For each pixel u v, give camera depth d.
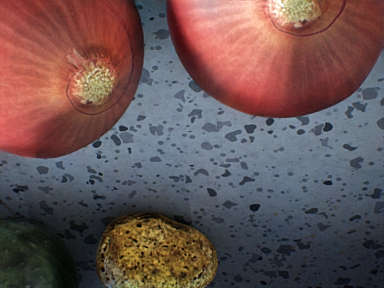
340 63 0.316
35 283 0.452
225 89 0.327
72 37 0.323
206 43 0.318
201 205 0.474
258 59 0.312
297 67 0.313
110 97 0.330
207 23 0.315
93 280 0.518
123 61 0.333
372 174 0.455
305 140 0.442
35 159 0.457
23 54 0.323
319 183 0.461
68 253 0.471
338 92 0.327
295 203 0.471
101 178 0.464
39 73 0.323
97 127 0.345
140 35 0.350
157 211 0.478
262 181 0.461
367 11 0.316
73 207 0.479
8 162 0.459
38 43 0.322
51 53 0.321
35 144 0.343
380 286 0.513
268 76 0.316
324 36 0.307
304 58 0.310
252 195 0.468
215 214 0.478
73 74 0.321
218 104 0.429
